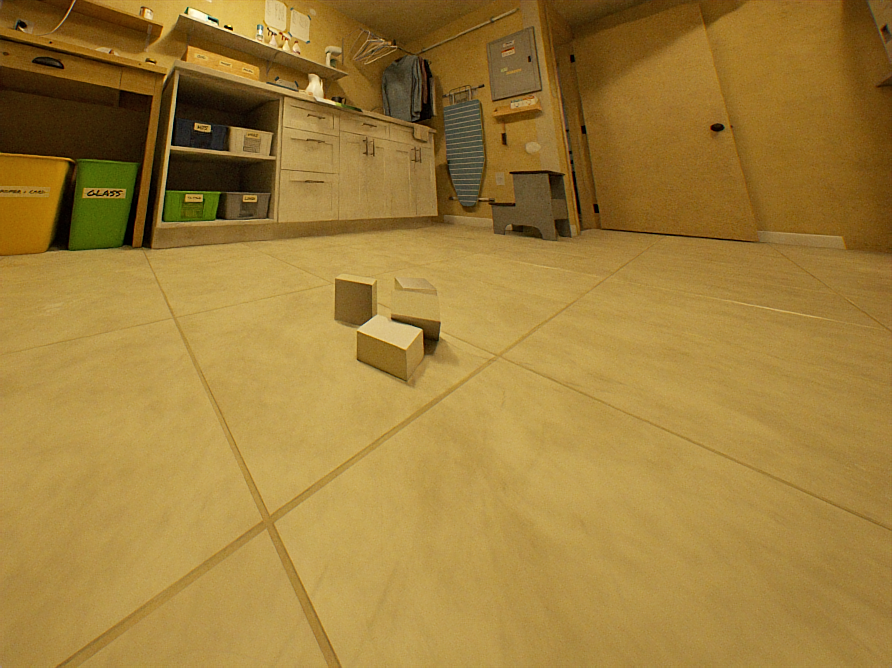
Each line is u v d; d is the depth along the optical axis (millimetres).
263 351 486
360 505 250
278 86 1718
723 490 272
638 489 271
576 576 207
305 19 2708
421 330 488
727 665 169
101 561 208
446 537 229
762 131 2152
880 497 270
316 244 1502
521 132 2449
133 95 1731
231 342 512
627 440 326
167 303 681
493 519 242
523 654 171
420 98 2718
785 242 2020
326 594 194
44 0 1563
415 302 523
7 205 1095
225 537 224
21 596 189
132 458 288
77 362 442
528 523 240
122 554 212
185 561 209
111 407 354
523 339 555
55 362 440
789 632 183
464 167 2736
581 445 318
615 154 2671
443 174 2984
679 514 250
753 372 465
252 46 2172
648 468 293
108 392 379
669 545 227
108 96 1522
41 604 186
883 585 207
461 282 908
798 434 341
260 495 256
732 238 2123
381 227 2176
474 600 193
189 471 276
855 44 1914
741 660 171
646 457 305
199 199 1407
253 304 686
